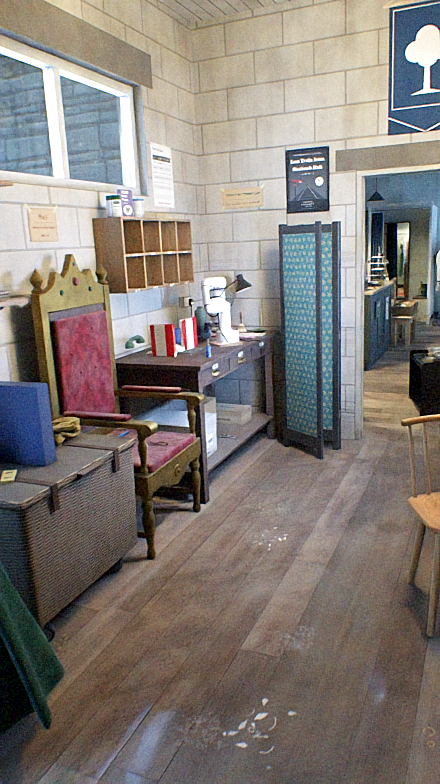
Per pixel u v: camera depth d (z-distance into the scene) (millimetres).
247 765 1823
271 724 1977
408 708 2016
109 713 2056
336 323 4320
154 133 4104
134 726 1994
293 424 4569
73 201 3352
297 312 4311
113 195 3481
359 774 1773
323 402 4511
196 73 4561
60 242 3270
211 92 4551
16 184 2943
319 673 2202
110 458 2684
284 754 1856
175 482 3234
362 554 3025
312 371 4292
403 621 2479
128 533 2868
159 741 1928
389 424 5118
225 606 2643
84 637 2473
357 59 4096
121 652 2370
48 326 2997
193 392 3449
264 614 2572
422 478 3941
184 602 2688
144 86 3956
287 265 4309
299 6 4161
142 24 3894
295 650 2334
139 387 3525
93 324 3322
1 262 2881
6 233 2901
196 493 3561
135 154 4020
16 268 2976
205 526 3411
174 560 3054
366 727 1945
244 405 4733
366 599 2643
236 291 4618
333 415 4495
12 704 1847
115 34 3626
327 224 4179
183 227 4252
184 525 3435
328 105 4242
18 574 2266
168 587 2813
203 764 1835
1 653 1842
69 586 2468
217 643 2397
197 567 2978
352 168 4276
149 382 3678
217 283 4145
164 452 3155
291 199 4501
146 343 4161
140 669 2268
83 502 2514
